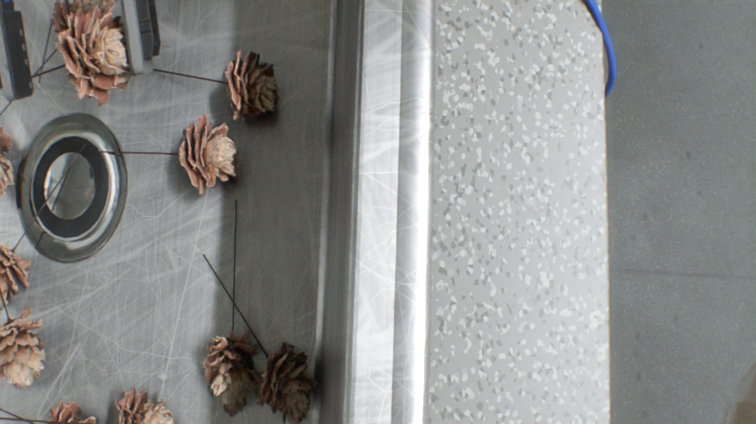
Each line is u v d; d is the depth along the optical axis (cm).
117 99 46.6
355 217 28.7
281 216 45.9
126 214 45.4
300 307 45.0
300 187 46.2
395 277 28.3
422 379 27.6
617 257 122.3
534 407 27.9
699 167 125.9
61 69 46.8
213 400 43.7
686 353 120.1
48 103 46.3
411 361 27.6
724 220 124.5
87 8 44.1
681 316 121.2
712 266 122.9
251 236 45.6
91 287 44.5
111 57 32.1
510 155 29.6
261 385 41.5
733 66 129.7
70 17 32.5
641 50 129.1
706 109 127.9
